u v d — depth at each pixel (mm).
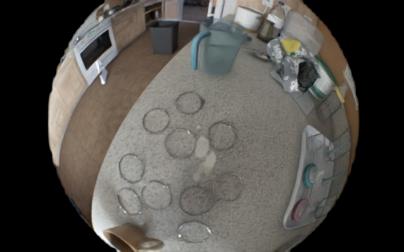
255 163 212
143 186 175
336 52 194
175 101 253
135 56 1674
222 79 293
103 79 1336
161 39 1468
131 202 157
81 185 720
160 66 1575
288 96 301
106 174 170
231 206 174
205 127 234
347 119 186
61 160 701
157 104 246
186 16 2743
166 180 186
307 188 181
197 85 277
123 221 132
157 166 194
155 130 222
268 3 417
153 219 149
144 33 2084
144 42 1893
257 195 184
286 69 253
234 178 198
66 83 741
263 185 193
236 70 315
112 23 1062
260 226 153
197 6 3694
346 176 89
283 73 294
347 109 188
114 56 1577
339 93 170
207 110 251
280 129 249
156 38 1453
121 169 181
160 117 234
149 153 202
